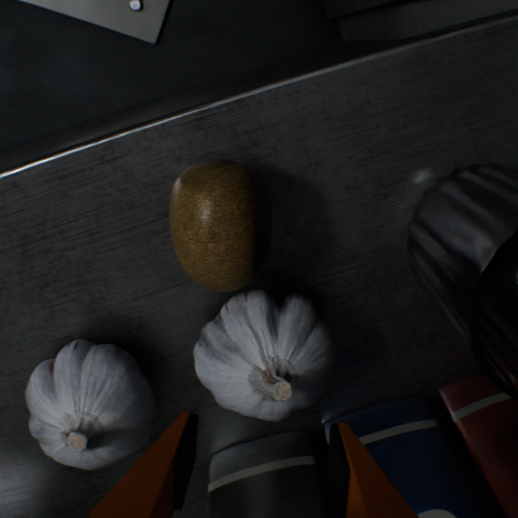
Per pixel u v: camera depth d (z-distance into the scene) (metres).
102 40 1.132
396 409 0.319
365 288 0.313
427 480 0.264
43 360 0.318
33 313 0.311
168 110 0.313
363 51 0.306
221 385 0.281
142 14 1.111
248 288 0.311
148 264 0.307
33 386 0.287
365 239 0.306
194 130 0.291
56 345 0.316
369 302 0.315
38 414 0.282
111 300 0.311
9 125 1.166
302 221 0.303
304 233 0.305
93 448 0.281
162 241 0.304
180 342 0.317
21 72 1.142
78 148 0.292
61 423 0.277
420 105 0.291
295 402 0.282
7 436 0.329
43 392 0.282
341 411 0.330
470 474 0.292
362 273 0.311
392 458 0.284
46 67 1.141
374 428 0.309
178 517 0.345
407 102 0.290
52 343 0.316
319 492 0.282
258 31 1.137
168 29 1.131
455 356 0.324
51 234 0.301
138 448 0.297
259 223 0.262
